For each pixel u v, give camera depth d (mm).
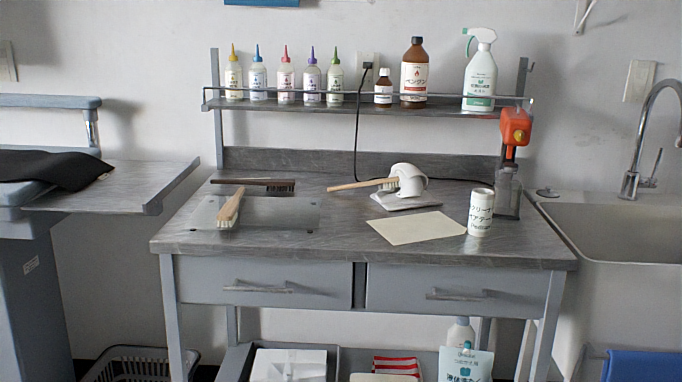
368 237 1191
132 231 1778
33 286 1579
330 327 1873
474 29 1425
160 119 1646
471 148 1638
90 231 1784
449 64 1557
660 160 1627
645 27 1502
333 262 1171
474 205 1195
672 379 1183
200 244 1139
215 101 1510
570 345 1287
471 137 1626
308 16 1527
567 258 1118
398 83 1581
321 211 1335
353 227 1243
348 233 1209
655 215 1544
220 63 1582
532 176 1660
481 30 1421
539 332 1219
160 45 1571
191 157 1683
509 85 1570
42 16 1557
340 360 1796
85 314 1895
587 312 1227
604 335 1247
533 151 1633
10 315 1484
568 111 1588
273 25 1540
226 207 1231
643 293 1198
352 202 1403
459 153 1644
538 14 1501
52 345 1690
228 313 1807
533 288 1173
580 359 1266
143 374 1962
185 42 1565
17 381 1554
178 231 1194
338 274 1180
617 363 1173
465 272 1166
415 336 1871
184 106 1629
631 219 1550
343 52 1557
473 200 1196
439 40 1535
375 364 1767
